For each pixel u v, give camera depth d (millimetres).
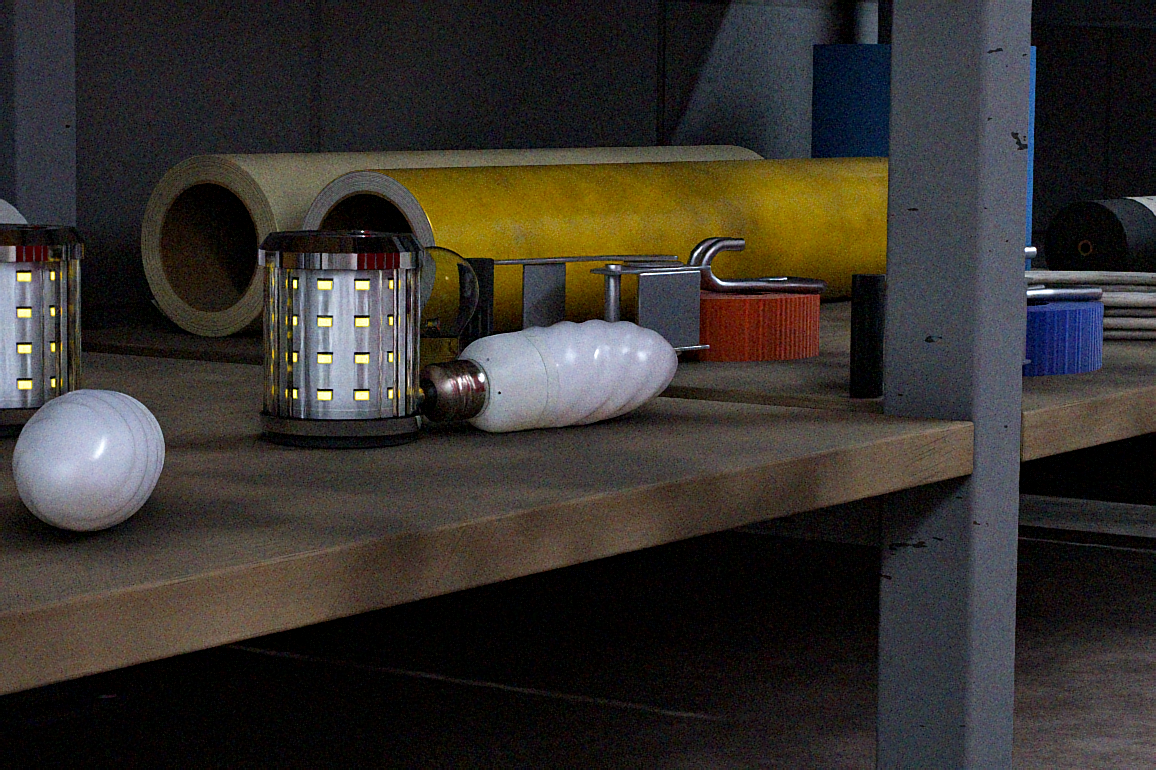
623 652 1956
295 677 1861
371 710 1765
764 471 1206
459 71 2184
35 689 1734
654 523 1138
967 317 1365
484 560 1044
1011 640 1414
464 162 1942
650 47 2400
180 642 911
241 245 1859
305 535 995
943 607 1384
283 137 2020
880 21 2647
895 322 1387
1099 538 2481
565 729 1718
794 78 2599
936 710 1390
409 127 2138
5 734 1689
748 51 2530
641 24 2387
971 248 1362
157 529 1005
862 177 2114
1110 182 3183
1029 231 2433
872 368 1459
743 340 1654
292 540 984
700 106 2471
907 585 1394
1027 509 2650
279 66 2012
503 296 1745
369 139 2100
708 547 2410
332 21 2056
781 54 2577
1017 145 1384
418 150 2149
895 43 1375
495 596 2166
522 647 1969
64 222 1729
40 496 952
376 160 1871
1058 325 1593
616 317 1596
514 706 1781
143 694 1804
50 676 864
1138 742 1700
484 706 1780
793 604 2146
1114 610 2135
